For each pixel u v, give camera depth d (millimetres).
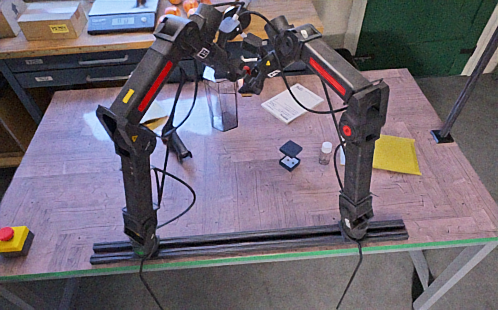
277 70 913
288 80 1513
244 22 1449
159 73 699
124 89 691
